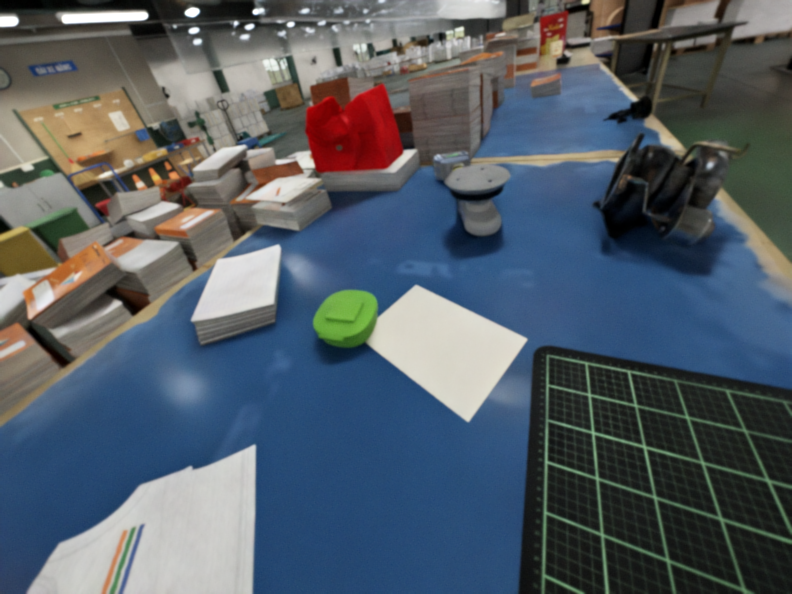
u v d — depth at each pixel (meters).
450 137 1.146
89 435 0.483
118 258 1.050
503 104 1.891
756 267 0.468
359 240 0.832
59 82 4.436
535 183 0.887
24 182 4.233
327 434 0.406
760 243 0.507
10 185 4.111
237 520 0.339
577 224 0.674
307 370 0.504
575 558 0.257
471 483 0.324
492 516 0.297
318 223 0.985
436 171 1.036
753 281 0.448
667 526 0.259
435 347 0.487
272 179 1.360
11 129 4.057
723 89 3.552
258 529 0.329
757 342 0.373
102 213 5.115
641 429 0.326
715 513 0.258
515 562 0.266
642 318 0.442
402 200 0.990
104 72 4.906
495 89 1.780
